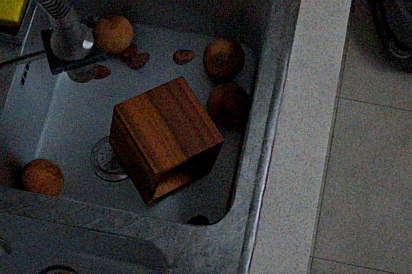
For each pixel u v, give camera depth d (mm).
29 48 1329
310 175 1228
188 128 1313
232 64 1434
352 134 2210
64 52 1006
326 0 1330
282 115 1261
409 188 2157
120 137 1346
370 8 2342
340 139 2205
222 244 1190
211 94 1418
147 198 1356
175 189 1396
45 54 1019
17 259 1318
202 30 1505
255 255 1186
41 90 1419
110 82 1490
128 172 1389
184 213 1404
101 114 1468
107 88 1485
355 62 2283
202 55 1507
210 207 1408
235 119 1414
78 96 1480
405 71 2273
